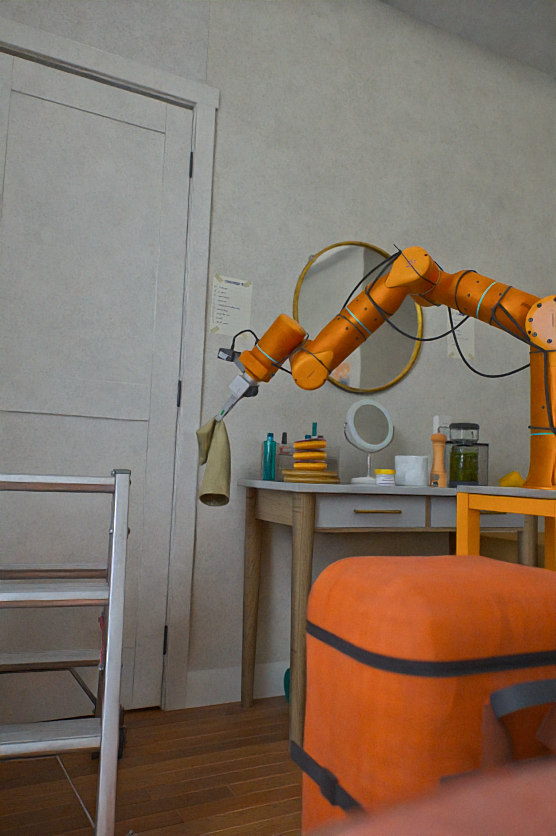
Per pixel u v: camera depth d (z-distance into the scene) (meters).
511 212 2.829
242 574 2.139
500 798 0.256
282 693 2.159
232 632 2.109
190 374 2.088
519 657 0.652
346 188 2.441
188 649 2.039
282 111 2.338
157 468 2.036
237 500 2.150
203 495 1.824
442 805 0.257
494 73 2.840
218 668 2.078
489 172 2.785
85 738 1.111
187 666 2.034
